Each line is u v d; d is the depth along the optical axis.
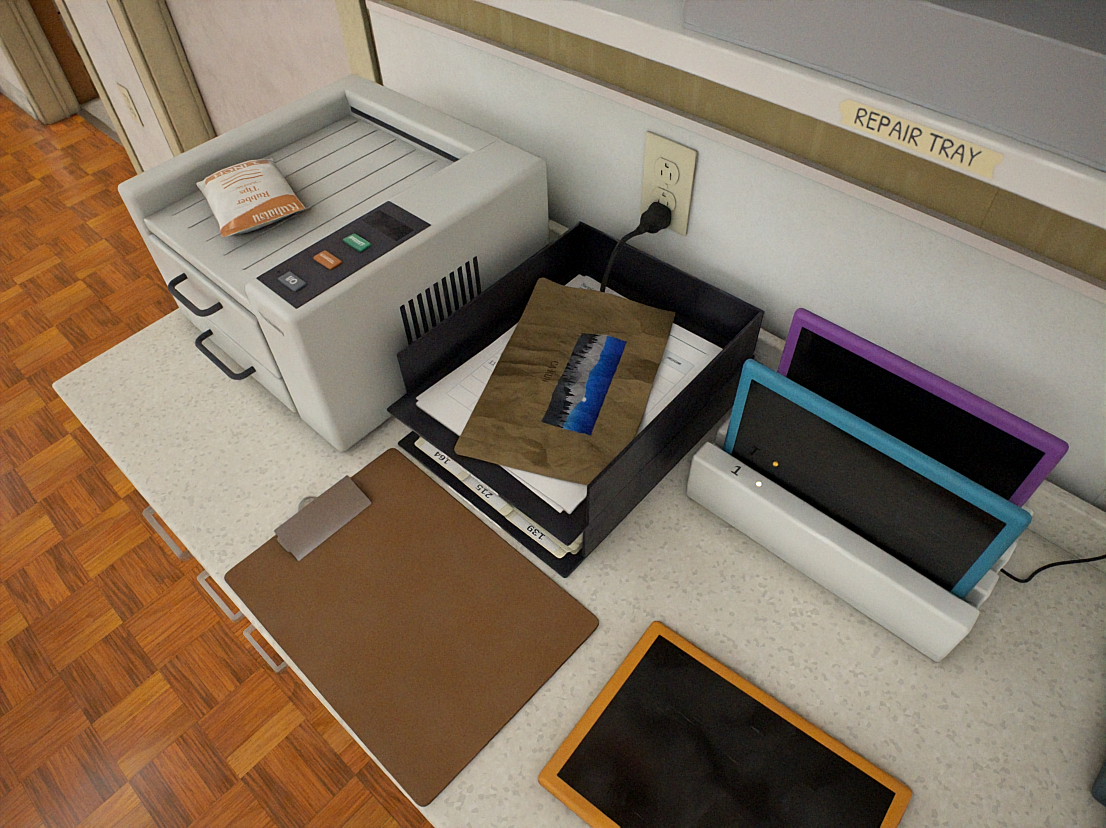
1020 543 0.741
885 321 0.767
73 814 1.274
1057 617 0.687
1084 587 0.706
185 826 1.262
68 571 1.602
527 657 0.678
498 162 0.838
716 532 0.762
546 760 0.621
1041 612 0.691
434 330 0.786
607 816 0.579
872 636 0.683
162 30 1.775
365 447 0.847
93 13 1.836
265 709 1.398
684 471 0.813
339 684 0.665
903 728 0.627
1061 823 0.571
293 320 0.679
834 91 0.393
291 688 1.424
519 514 0.777
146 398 0.907
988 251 0.643
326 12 1.308
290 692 1.419
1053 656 0.662
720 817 0.576
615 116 0.856
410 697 0.656
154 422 0.881
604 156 0.907
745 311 0.804
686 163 0.820
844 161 0.701
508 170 0.827
